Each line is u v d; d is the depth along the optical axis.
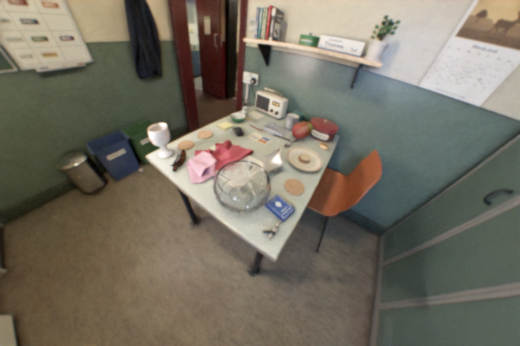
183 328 0.722
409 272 0.761
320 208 0.909
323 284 0.971
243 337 0.727
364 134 0.966
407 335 0.567
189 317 0.764
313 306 0.868
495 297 0.374
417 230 0.871
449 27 0.503
